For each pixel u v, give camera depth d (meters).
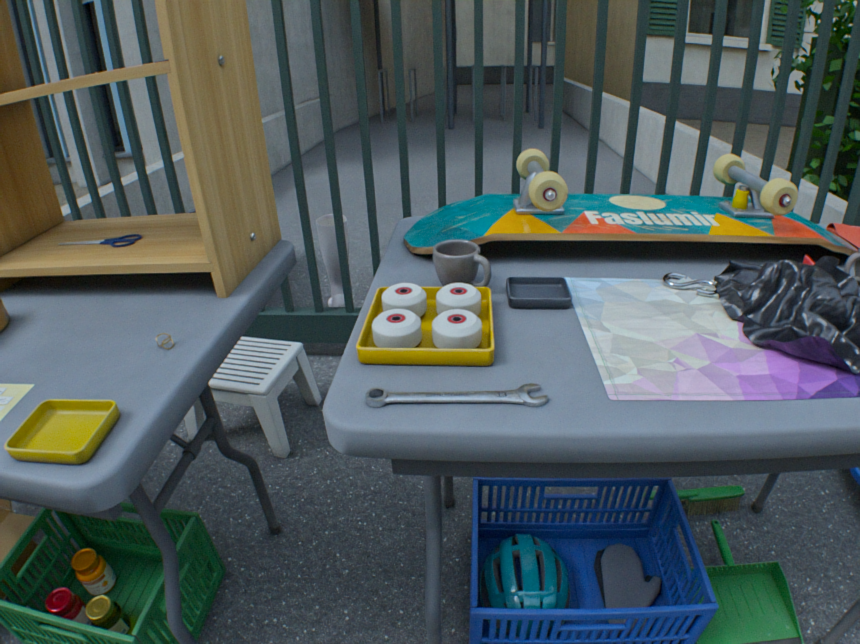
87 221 0.902
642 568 1.032
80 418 0.467
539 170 0.758
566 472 0.506
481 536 1.159
